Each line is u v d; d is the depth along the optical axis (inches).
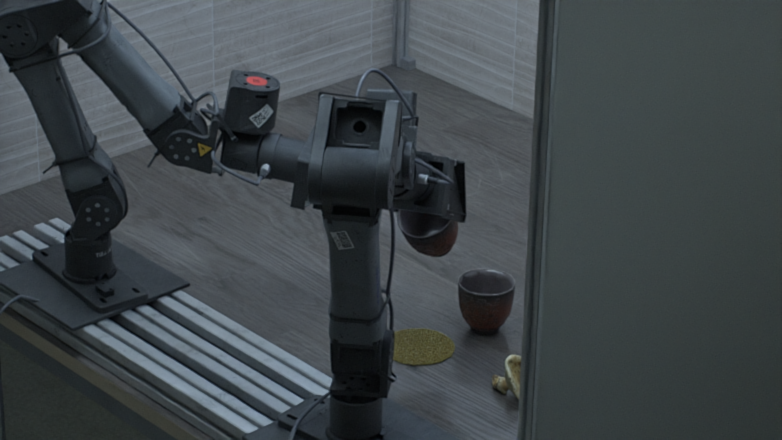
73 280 115.41
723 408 96.65
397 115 94.98
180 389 107.48
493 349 114.73
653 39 84.26
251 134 112.59
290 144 112.80
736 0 86.98
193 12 134.65
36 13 108.22
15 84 127.43
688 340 92.96
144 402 109.39
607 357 89.43
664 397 93.22
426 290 120.21
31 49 109.04
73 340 113.57
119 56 110.12
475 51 142.67
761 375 97.82
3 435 116.24
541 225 84.05
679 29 85.15
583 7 80.81
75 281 115.37
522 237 126.02
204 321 113.44
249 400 107.50
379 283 98.80
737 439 98.32
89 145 112.45
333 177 93.68
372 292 98.15
